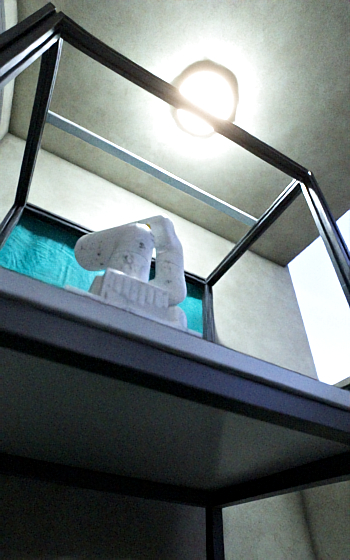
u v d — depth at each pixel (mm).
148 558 957
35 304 362
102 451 751
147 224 822
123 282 483
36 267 1251
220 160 1821
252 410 446
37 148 1148
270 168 1840
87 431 657
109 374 393
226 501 929
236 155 1796
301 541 1220
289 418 460
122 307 426
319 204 1034
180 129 1710
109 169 1896
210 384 419
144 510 1022
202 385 412
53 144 1805
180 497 950
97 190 1851
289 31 1397
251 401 435
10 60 632
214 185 1934
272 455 707
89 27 1420
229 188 1943
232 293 1903
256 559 1105
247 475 839
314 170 1833
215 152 1790
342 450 662
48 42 822
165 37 1426
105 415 589
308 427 481
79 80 1565
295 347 1892
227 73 1511
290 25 1385
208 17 1374
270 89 1549
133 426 622
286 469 782
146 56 1480
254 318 1865
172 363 410
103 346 377
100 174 1923
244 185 1924
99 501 978
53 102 1644
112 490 882
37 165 1727
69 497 948
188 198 2007
